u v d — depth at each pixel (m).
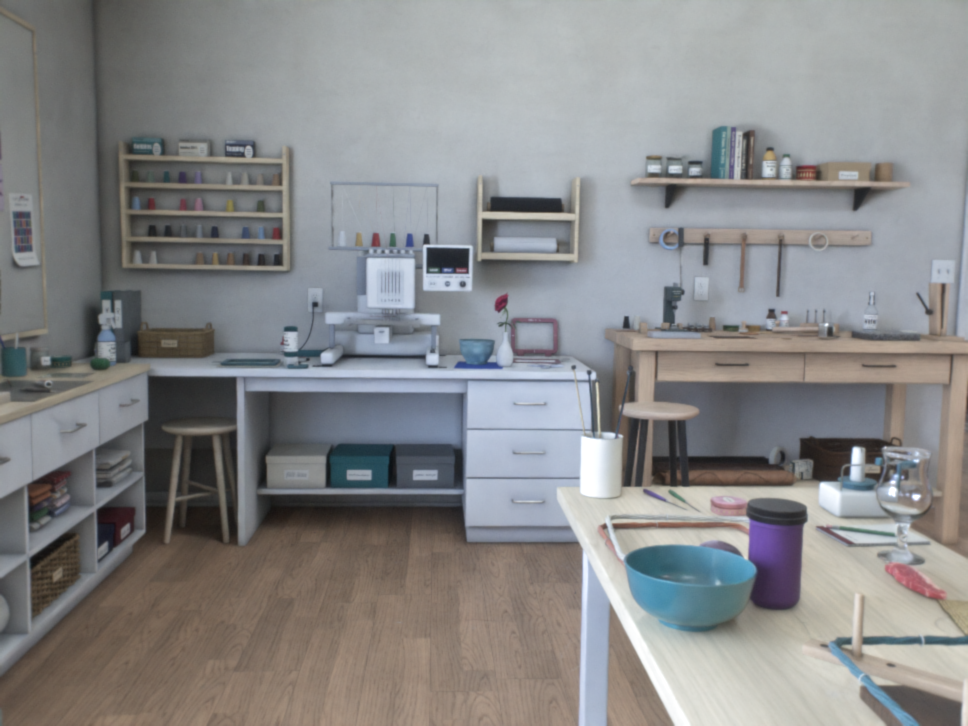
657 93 4.530
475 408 3.934
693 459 4.490
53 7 3.907
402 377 3.883
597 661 1.897
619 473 1.868
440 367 3.987
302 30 4.409
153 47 4.382
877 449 4.573
